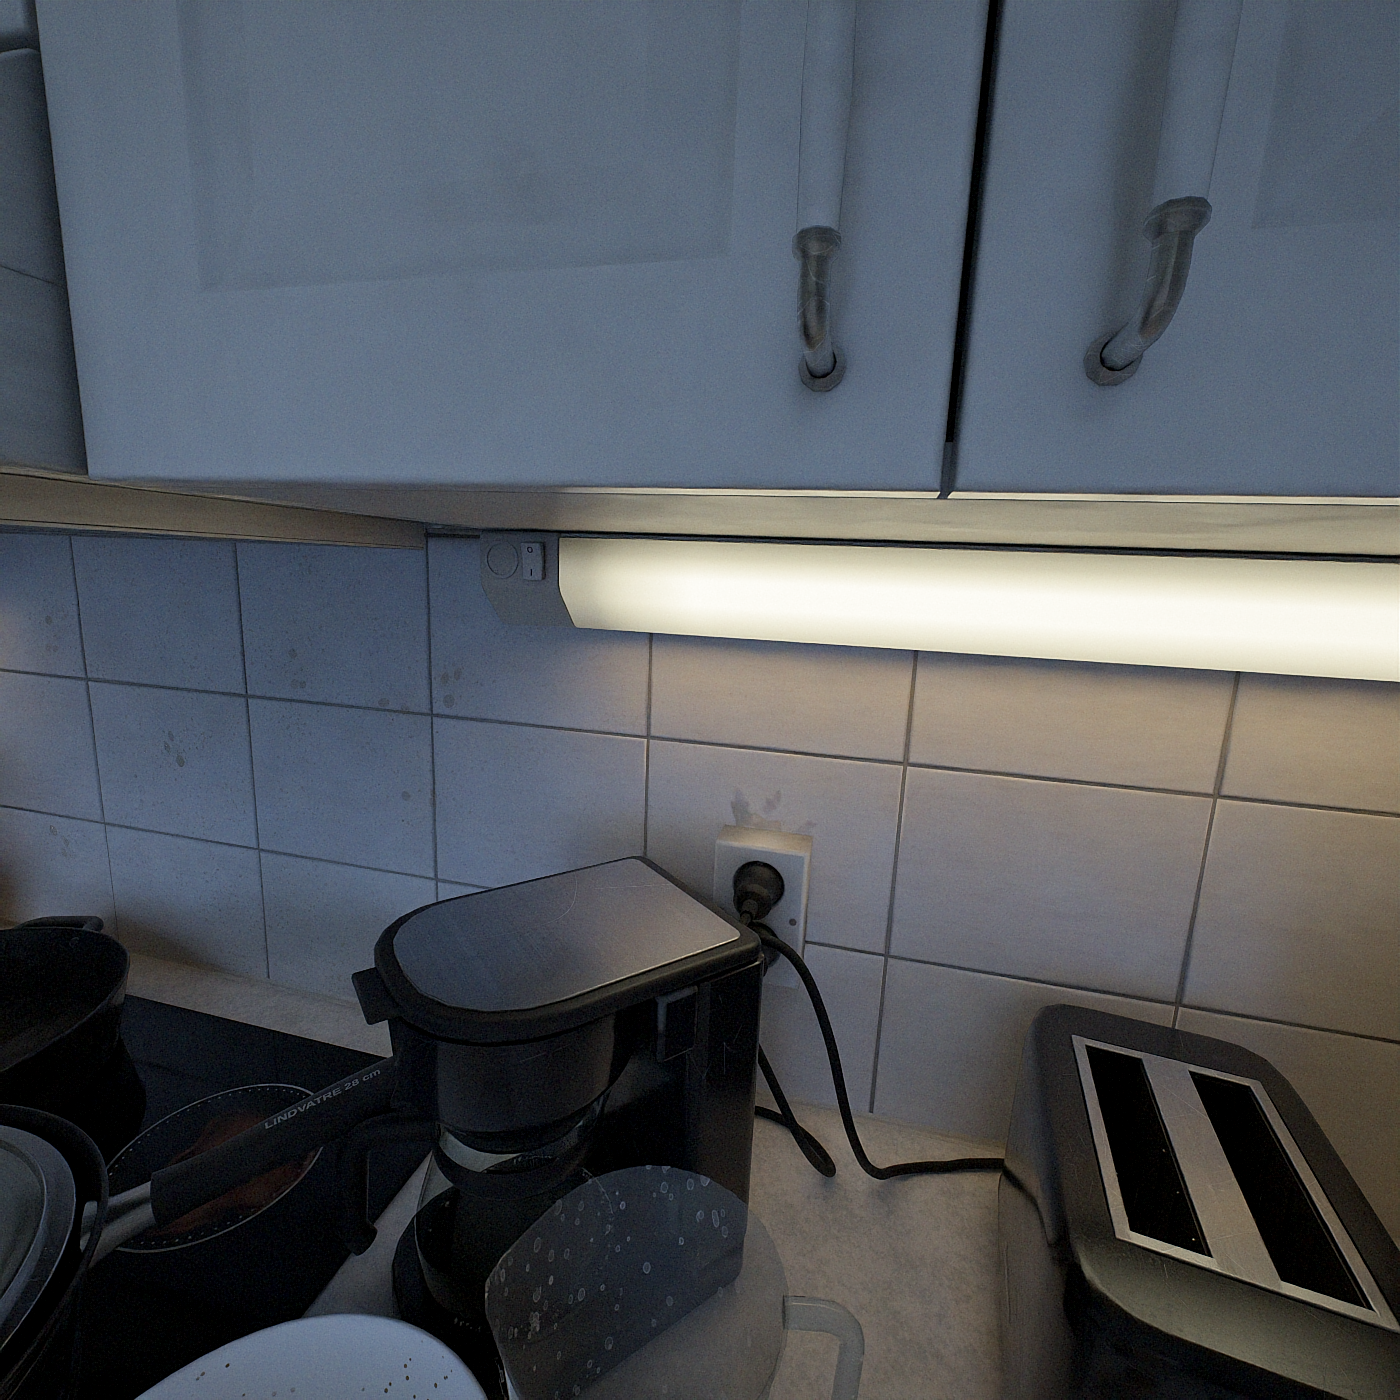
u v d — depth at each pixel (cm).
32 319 23.3
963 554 41.5
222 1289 41.6
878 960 54.9
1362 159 15.0
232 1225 45.6
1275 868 46.8
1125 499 18.0
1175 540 32.1
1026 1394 31.5
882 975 55.1
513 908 41.5
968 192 16.8
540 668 58.1
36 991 66.5
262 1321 39.9
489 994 33.2
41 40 22.4
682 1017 36.6
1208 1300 27.3
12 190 22.5
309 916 69.1
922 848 52.6
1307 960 47.2
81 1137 38.1
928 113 16.6
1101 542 35.8
